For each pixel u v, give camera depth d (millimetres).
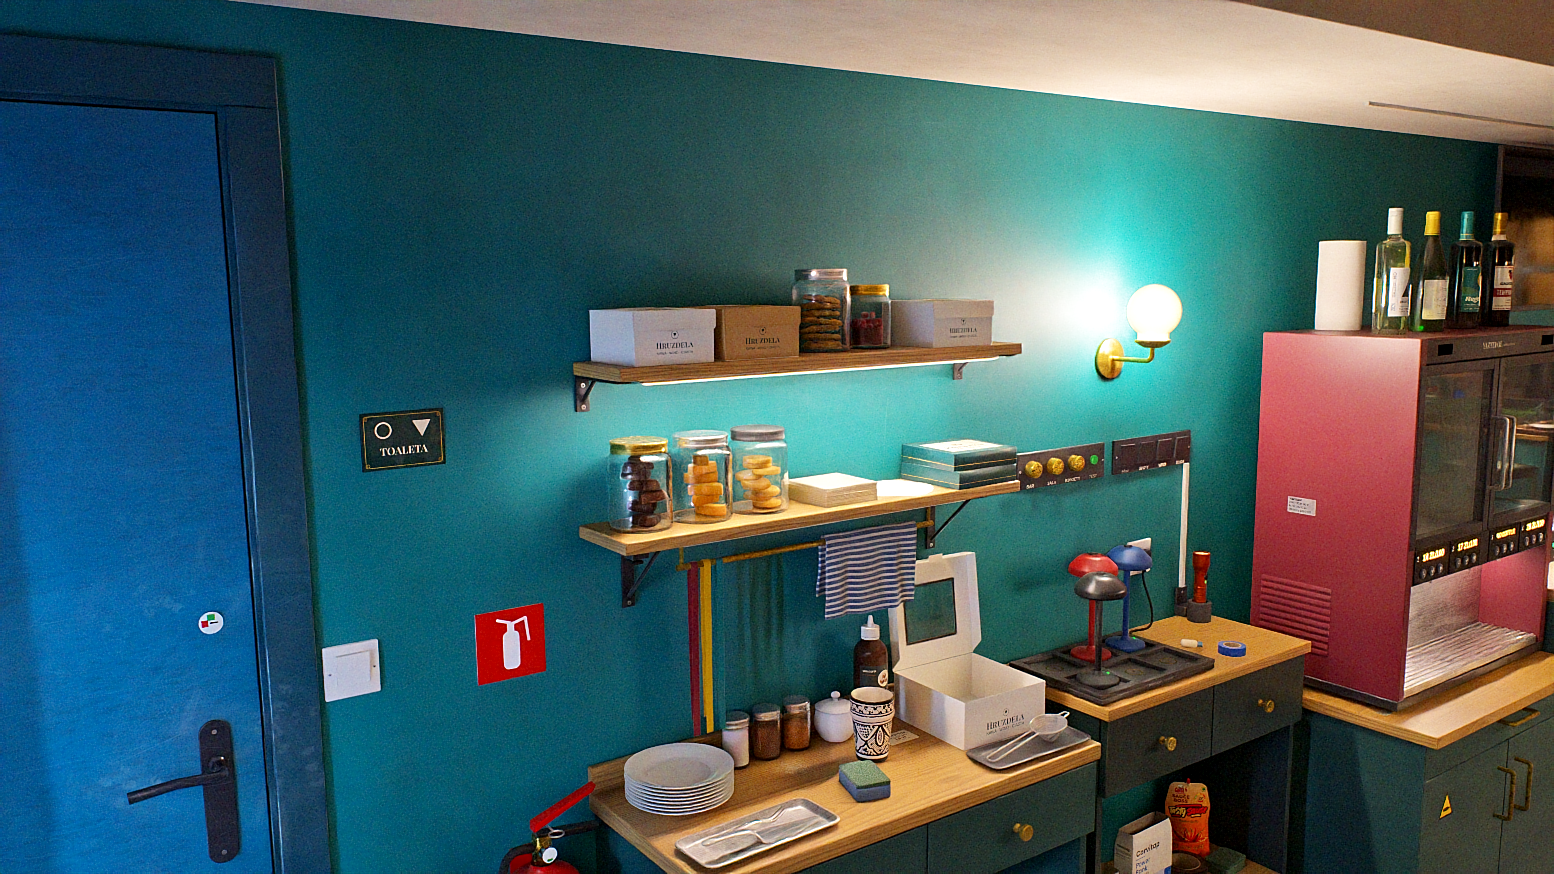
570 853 2078
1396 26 1944
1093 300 2719
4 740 1563
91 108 1542
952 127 2410
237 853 1752
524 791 2012
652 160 2022
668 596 2137
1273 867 2926
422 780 1904
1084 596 2443
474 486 1901
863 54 2075
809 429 2282
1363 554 2841
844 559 2258
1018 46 2015
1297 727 2982
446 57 1799
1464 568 2930
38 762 1589
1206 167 2907
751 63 2115
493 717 1964
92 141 1547
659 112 2020
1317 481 2920
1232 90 2550
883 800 2041
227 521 1693
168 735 1679
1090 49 2050
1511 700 2909
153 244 1601
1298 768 2990
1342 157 3250
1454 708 2860
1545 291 3906
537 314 1931
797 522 2071
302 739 1774
